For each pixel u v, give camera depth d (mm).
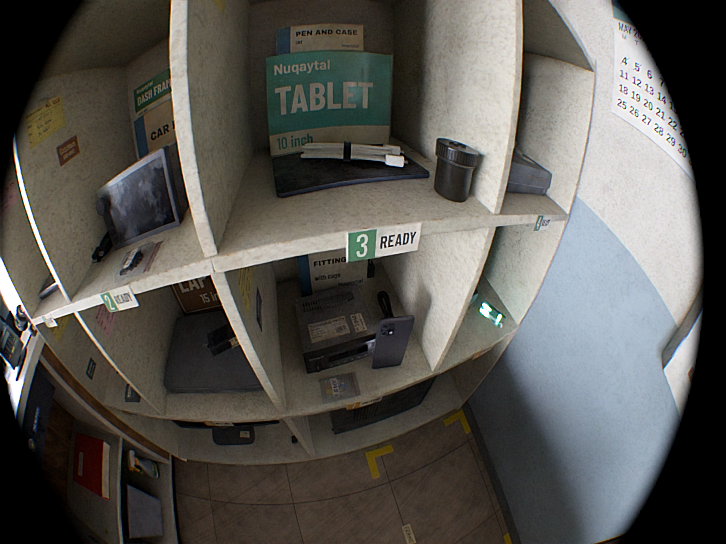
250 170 383
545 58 243
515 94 177
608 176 209
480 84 226
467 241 358
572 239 380
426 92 364
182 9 63
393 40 401
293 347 584
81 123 109
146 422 529
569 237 391
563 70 208
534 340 562
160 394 394
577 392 338
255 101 425
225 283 234
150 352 399
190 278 211
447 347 473
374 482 790
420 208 275
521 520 396
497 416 735
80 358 252
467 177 271
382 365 537
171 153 219
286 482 770
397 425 910
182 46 86
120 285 175
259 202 286
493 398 777
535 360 551
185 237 238
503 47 152
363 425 892
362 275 707
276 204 279
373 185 316
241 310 278
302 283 671
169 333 527
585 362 325
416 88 391
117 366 249
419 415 936
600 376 257
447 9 203
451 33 228
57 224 99
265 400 477
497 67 181
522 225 546
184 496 563
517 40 127
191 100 124
